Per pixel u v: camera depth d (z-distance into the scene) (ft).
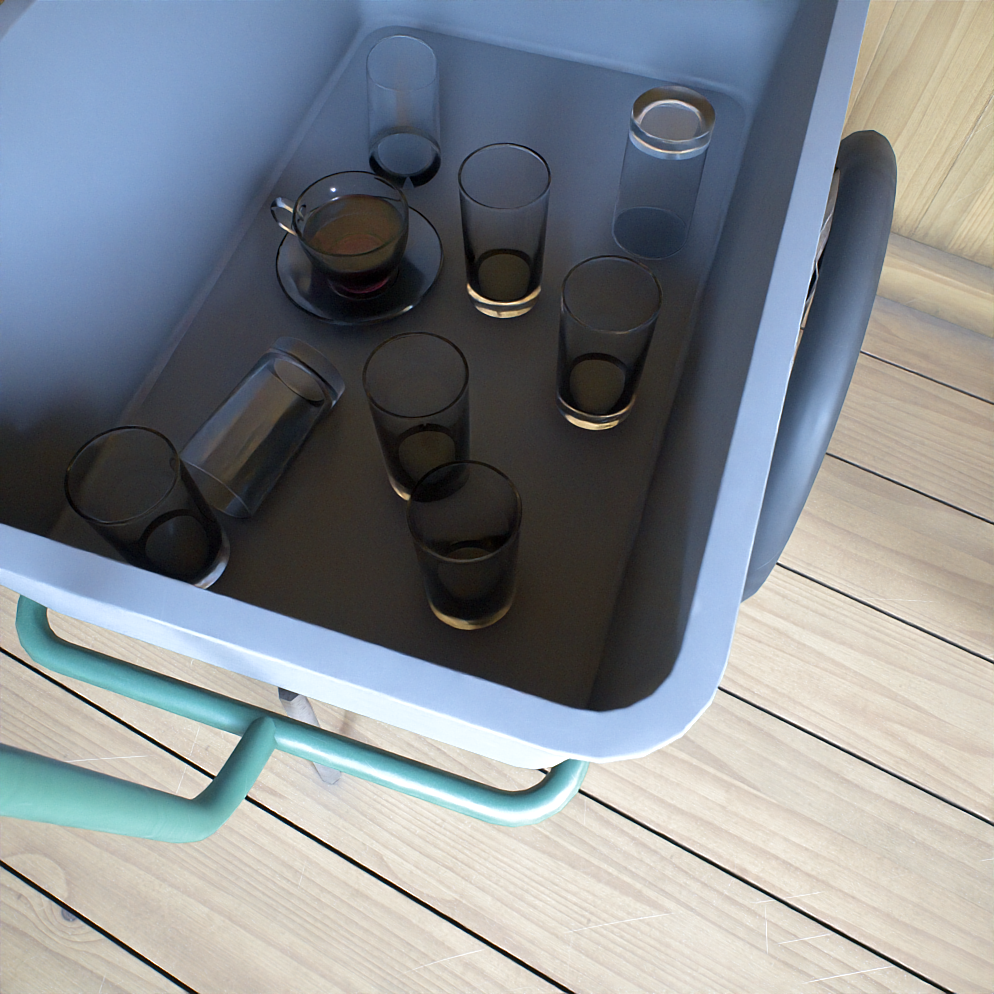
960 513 3.019
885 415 3.200
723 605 1.142
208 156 2.335
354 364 2.328
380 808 2.599
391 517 2.123
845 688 2.749
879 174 1.955
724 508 1.206
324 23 2.721
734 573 1.163
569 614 2.008
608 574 2.052
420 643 1.979
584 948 2.429
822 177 1.488
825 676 2.767
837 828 2.564
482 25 2.892
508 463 2.188
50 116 1.818
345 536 2.101
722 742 2.677
